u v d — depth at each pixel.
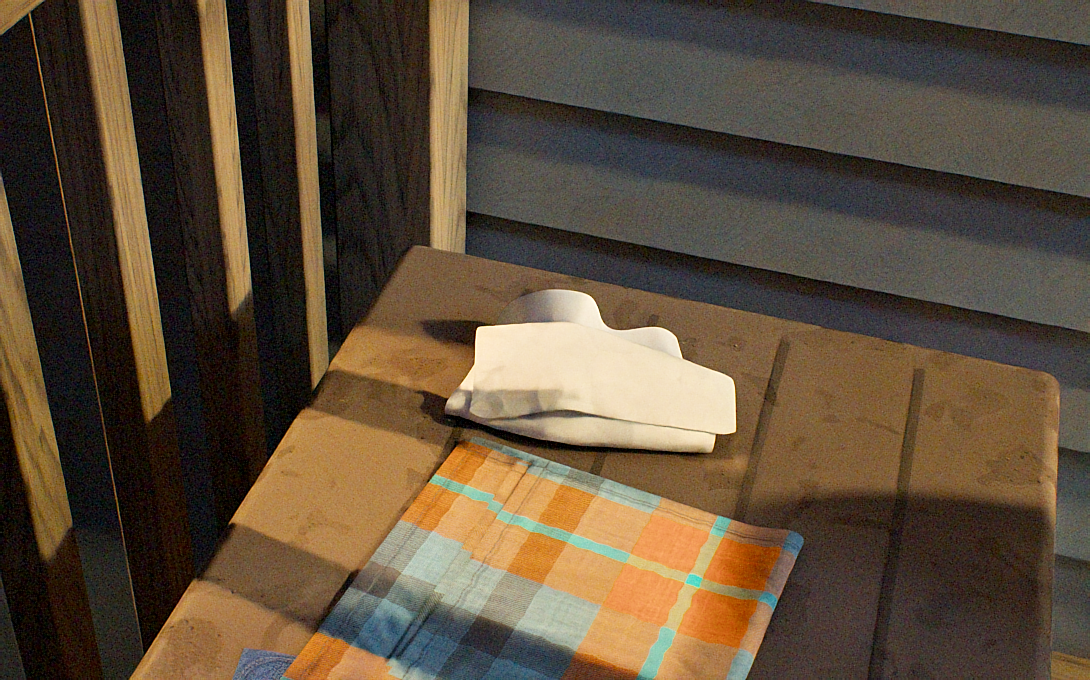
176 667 0.761
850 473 0.893
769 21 1.209
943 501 0.879
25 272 1.594
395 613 0.792
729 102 1.253
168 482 1.030
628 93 1.272
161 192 1.480
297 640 0.778
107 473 1.747
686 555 0.830
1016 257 1.268
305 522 0.843
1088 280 1.262
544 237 1.392
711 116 1.263
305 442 0.893
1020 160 1.213
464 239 1.394
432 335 0.976
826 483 0.886
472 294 1.012
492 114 1.329
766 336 0.991
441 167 1.274
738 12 1.211
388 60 1.204
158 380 0.983
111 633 1.923
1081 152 1.197
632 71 1.261
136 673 0.760
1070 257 1.256
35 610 0.917
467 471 0.877
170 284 1.551
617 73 1.266
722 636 0.784
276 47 1.087
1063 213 1.238
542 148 1.333
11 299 0.793
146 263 0.933
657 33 1.238
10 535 0.880
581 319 0.938
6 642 2.005
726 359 0.970
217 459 1.172
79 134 0.855
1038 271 1.269
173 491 1.041
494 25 1.273
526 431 0.897
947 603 0.818
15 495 0.857
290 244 1.191
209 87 0.969
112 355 0.952
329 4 1.189
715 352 0.975
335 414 0.913
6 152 1.505
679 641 0.783
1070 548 1.428
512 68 1.289
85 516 1.809
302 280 1.210
